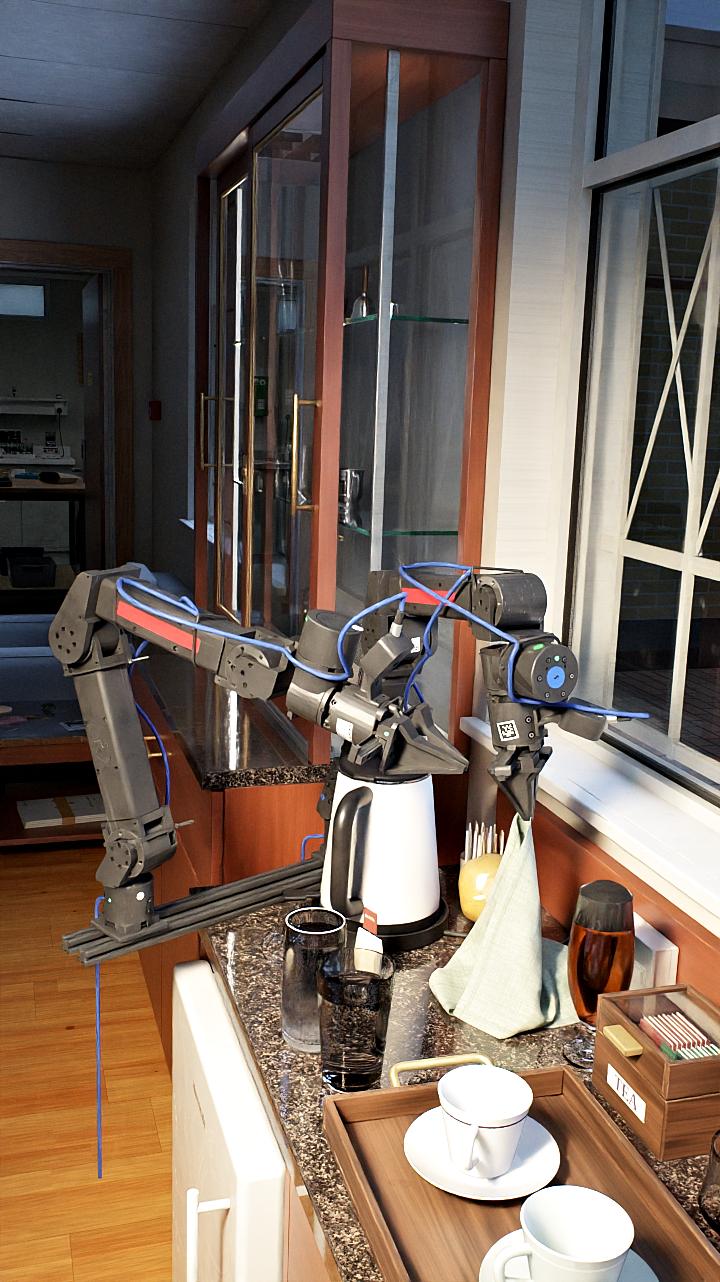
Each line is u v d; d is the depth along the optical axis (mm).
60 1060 2642
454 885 1676
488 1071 1072
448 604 1289
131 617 1354
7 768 4034
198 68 3797
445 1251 942
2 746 3503
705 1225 992
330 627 1220
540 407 1810
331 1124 1068
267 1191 1180
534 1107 1139
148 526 5890
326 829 1687
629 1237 857
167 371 5230
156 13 3260
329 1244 956
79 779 4560
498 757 1309
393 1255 896
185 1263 1555
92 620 1375
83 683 1407
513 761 1296
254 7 3185
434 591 1399
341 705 1230
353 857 1470
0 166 5367
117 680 1414
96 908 1529
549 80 1712
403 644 1206
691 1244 936
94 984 2986
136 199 5565
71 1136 2374
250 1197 1176
